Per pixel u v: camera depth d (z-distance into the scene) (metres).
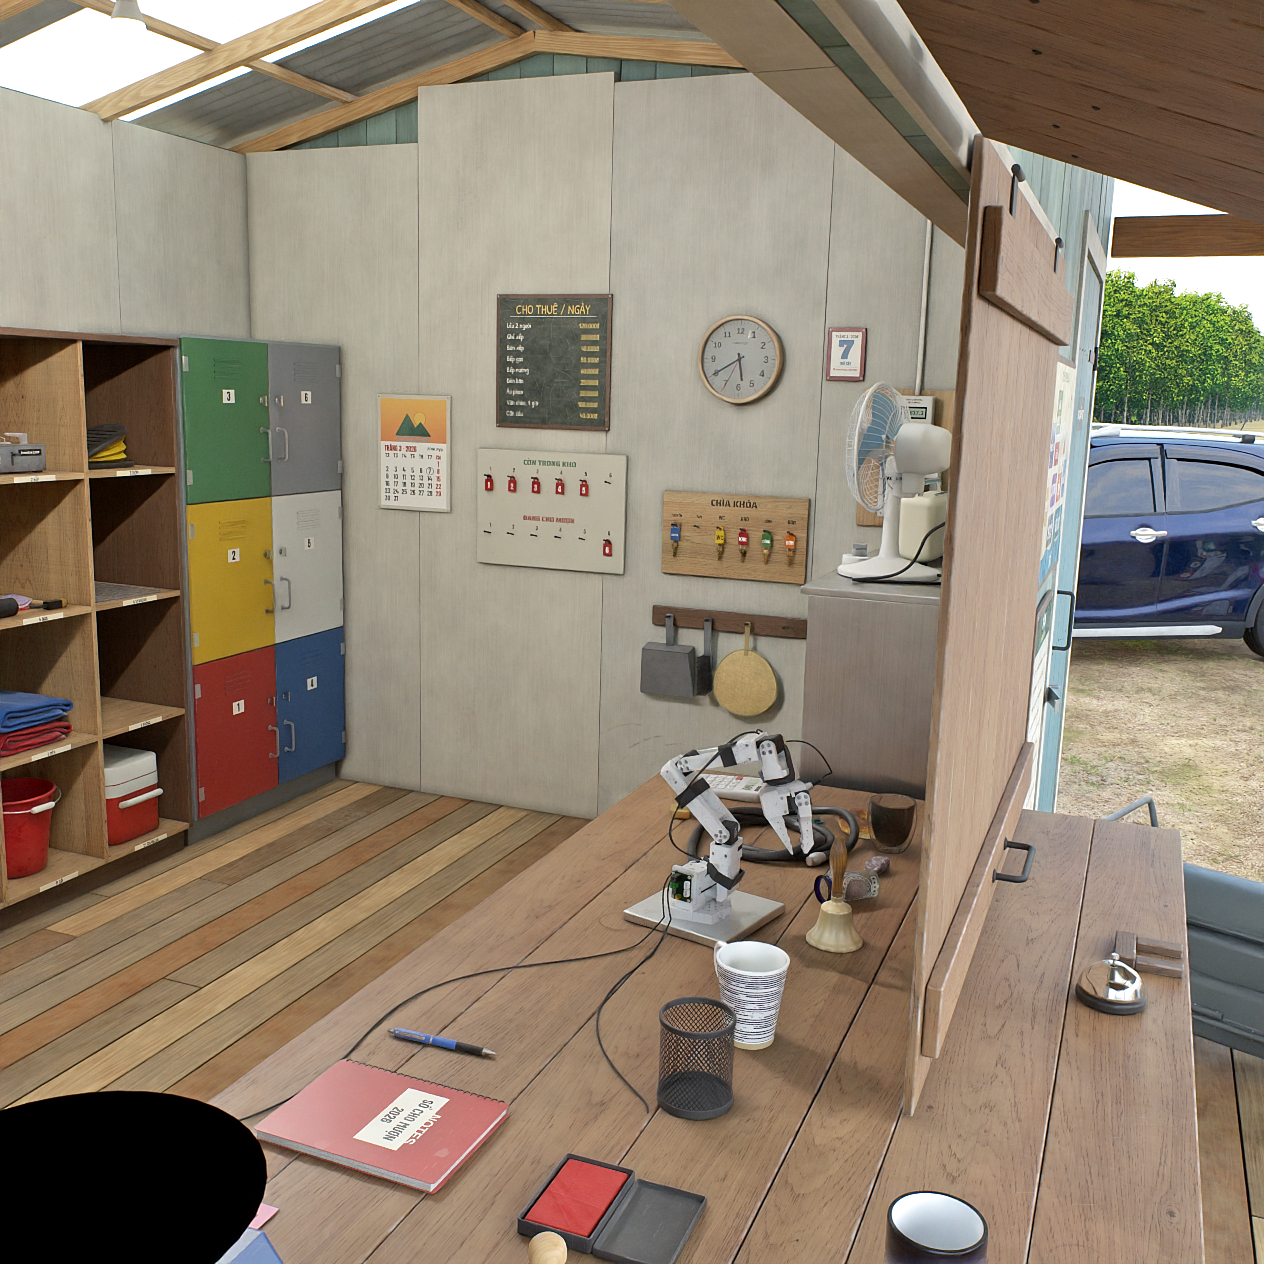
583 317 4.812
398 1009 1.599
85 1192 0.845
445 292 5.033
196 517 4.539
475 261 4.961
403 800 5.346
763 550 4.680
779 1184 1.264
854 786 2.605
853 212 4.379
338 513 5.334
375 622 5.416
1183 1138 1.362
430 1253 1.149
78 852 4.341
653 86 4.577
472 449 5.101
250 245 5.350
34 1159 0.862
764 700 4.732
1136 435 8.498
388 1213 1.203
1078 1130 1.372
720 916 1.862
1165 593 8.457
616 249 4.731
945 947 1.466
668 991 1.667
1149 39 0.660
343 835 4.909
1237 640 9.593
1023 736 2.361
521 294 4.896
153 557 4.534
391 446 5.230
